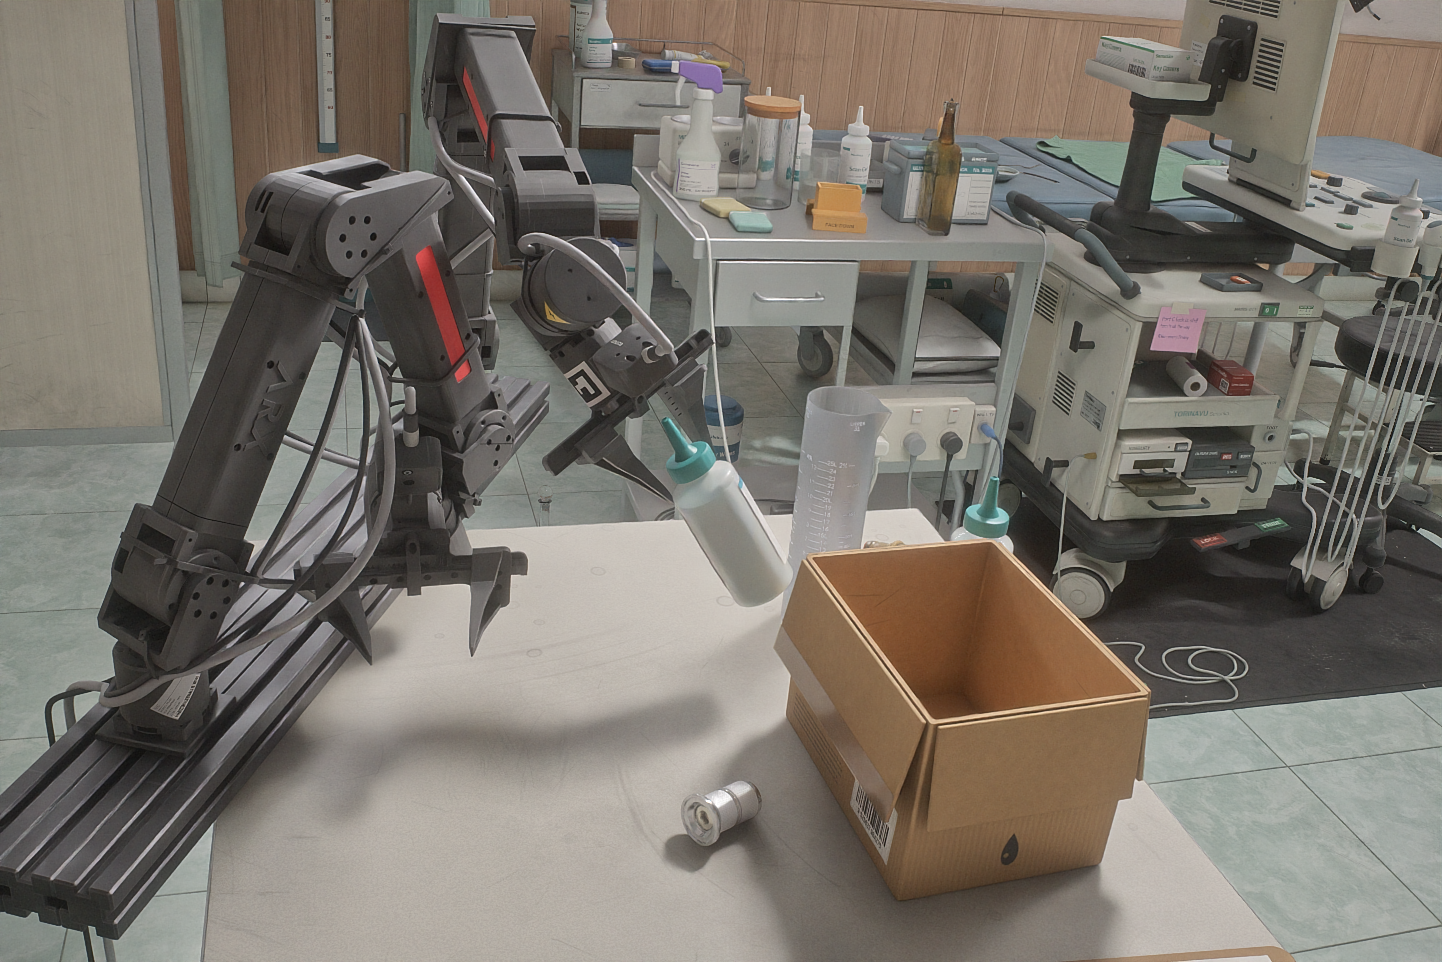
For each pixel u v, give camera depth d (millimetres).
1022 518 3167
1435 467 3701
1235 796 2271
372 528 1028
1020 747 860
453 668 1105
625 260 3928
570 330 988
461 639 1145
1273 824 2210
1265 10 2433
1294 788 2305
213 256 3586
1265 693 2564
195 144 3466
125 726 916
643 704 1083
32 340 2693
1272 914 2013
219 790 918
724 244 2147
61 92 2505
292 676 1006
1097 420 2617
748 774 1013
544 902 873
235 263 902
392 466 932
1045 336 2800
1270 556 3099
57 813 847
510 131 1049
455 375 1048
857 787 956
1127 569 2979
